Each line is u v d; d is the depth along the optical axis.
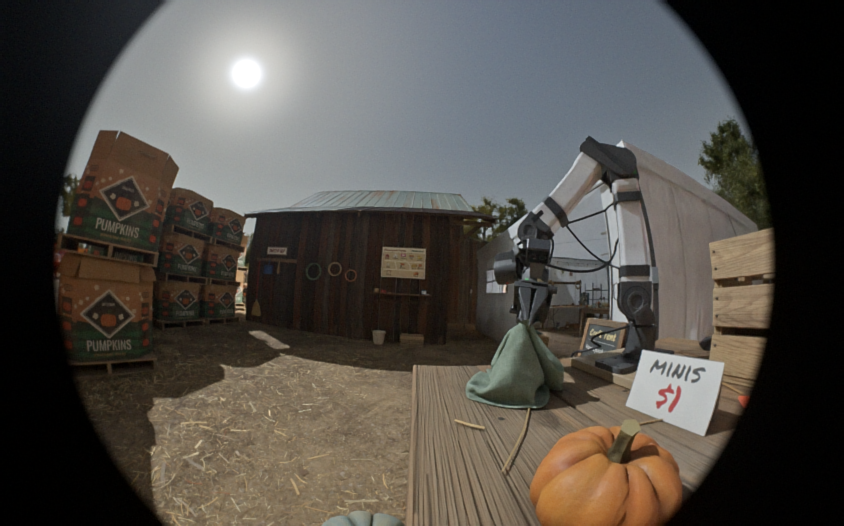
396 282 4.678
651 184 1.276
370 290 4.661
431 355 3.647
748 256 0.091
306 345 3.502
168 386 1.028
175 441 0.584
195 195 2.796
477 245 8.322
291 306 4.624
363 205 6.997
